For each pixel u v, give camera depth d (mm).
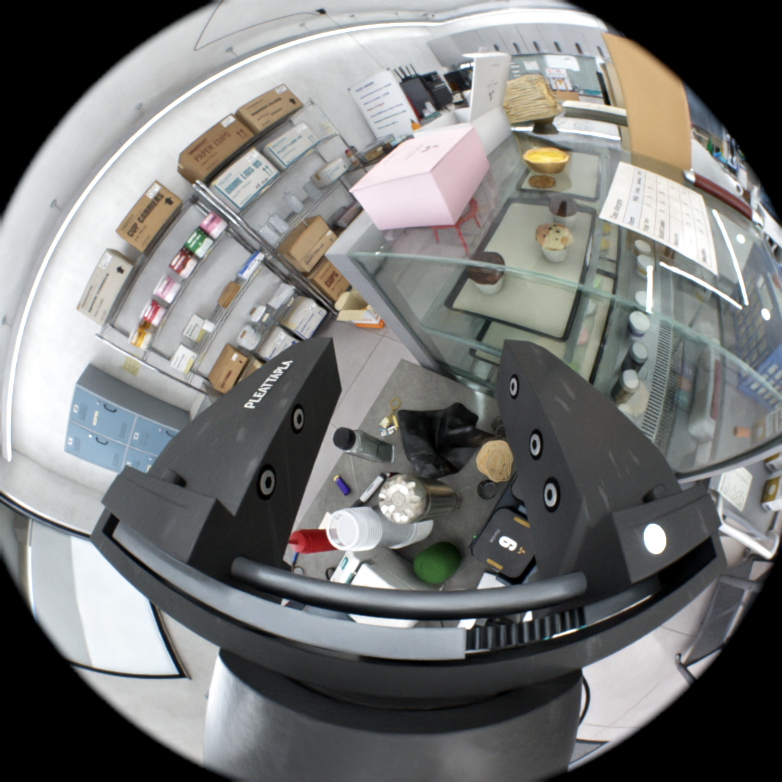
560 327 359
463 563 444
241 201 1354
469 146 238
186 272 1321
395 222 308
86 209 606
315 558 603
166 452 50
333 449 1882
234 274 1909
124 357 1389
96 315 893
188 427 58
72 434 854
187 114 786
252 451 51
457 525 486
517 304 414
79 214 569
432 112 1775
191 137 971
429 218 275
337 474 680
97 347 1155
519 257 449
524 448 68
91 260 863
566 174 472
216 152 1001
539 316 385
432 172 208
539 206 474
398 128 1815
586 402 58
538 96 200
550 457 51
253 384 73
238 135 1025
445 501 368
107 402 1090
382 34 1067
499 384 95
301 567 602
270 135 1438
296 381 72
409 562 486
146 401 1536
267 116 1060
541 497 53
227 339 2100
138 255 1194
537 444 58
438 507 343
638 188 152
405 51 1430
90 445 1000
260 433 56
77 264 761
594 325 498
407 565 469
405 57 1513
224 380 1870
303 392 71
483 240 498
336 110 1650
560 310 369
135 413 1293
